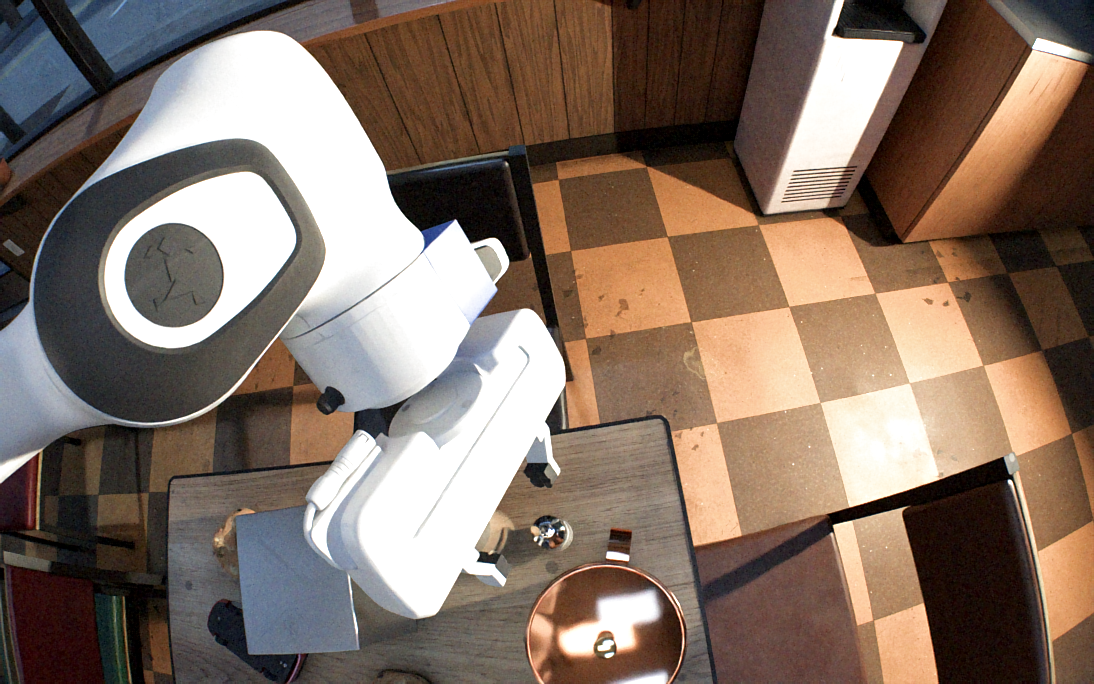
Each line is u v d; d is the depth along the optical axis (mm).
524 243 787
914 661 1025
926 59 1069
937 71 1043
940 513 536
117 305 115
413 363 225
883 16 947
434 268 238
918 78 1129
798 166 1360
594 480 567
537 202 1673
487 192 690
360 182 202
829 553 760
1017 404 1266
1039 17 718
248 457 1385
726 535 1217
